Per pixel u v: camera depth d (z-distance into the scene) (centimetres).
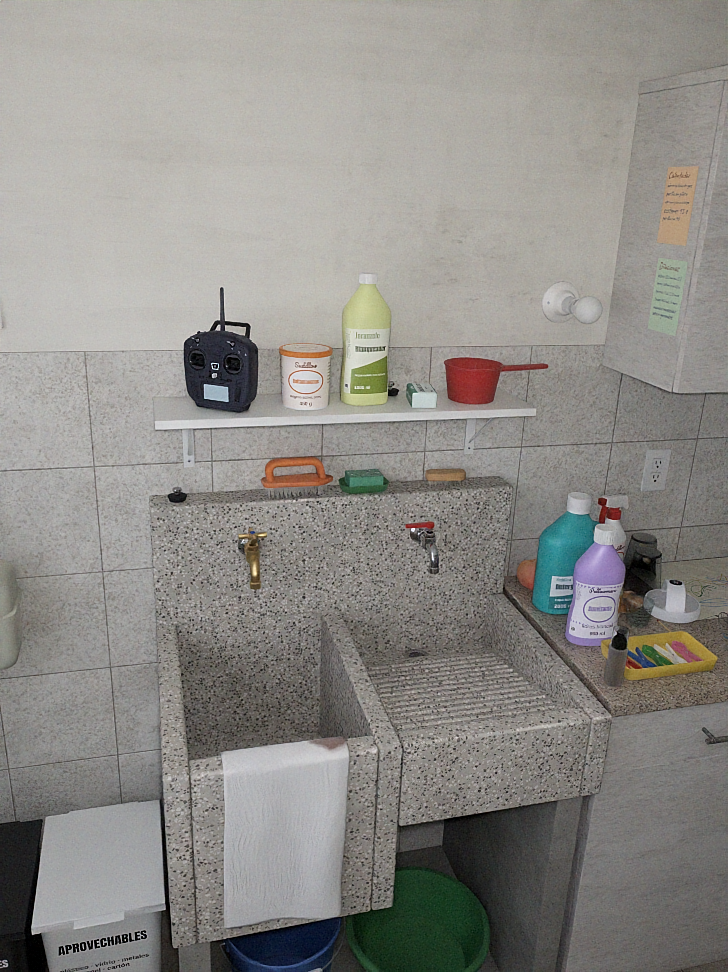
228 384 159.3
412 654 198.4
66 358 164.5
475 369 170.9
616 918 182.1
